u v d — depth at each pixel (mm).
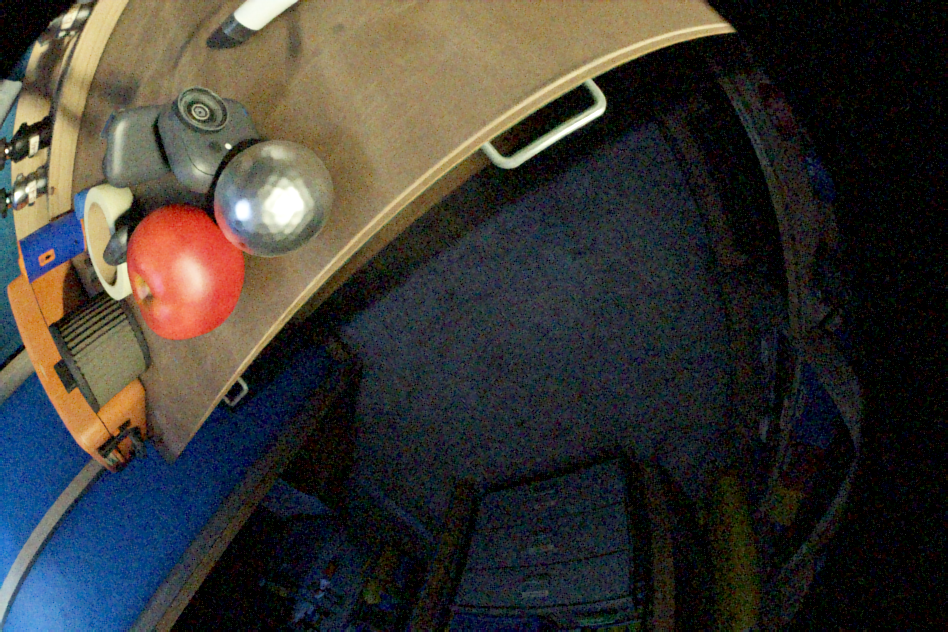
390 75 69
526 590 843
